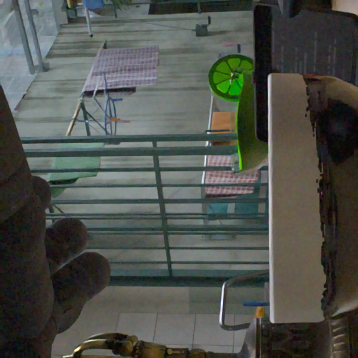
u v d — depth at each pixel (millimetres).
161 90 5328
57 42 6151
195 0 6296
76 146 4224
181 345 3357
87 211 4242
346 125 287
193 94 5240
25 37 5742
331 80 310
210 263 3467
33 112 5229
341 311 306
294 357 421
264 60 510
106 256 3910
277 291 293
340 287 290
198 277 3528
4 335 136
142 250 3925
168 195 4299
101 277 185
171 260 3841
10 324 134
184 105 5126
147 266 3819
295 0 240
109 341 453
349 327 412
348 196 278
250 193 3840
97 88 4781
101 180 4480
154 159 3085
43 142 3196
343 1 631
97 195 4359
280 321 319
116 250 3943
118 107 5182
